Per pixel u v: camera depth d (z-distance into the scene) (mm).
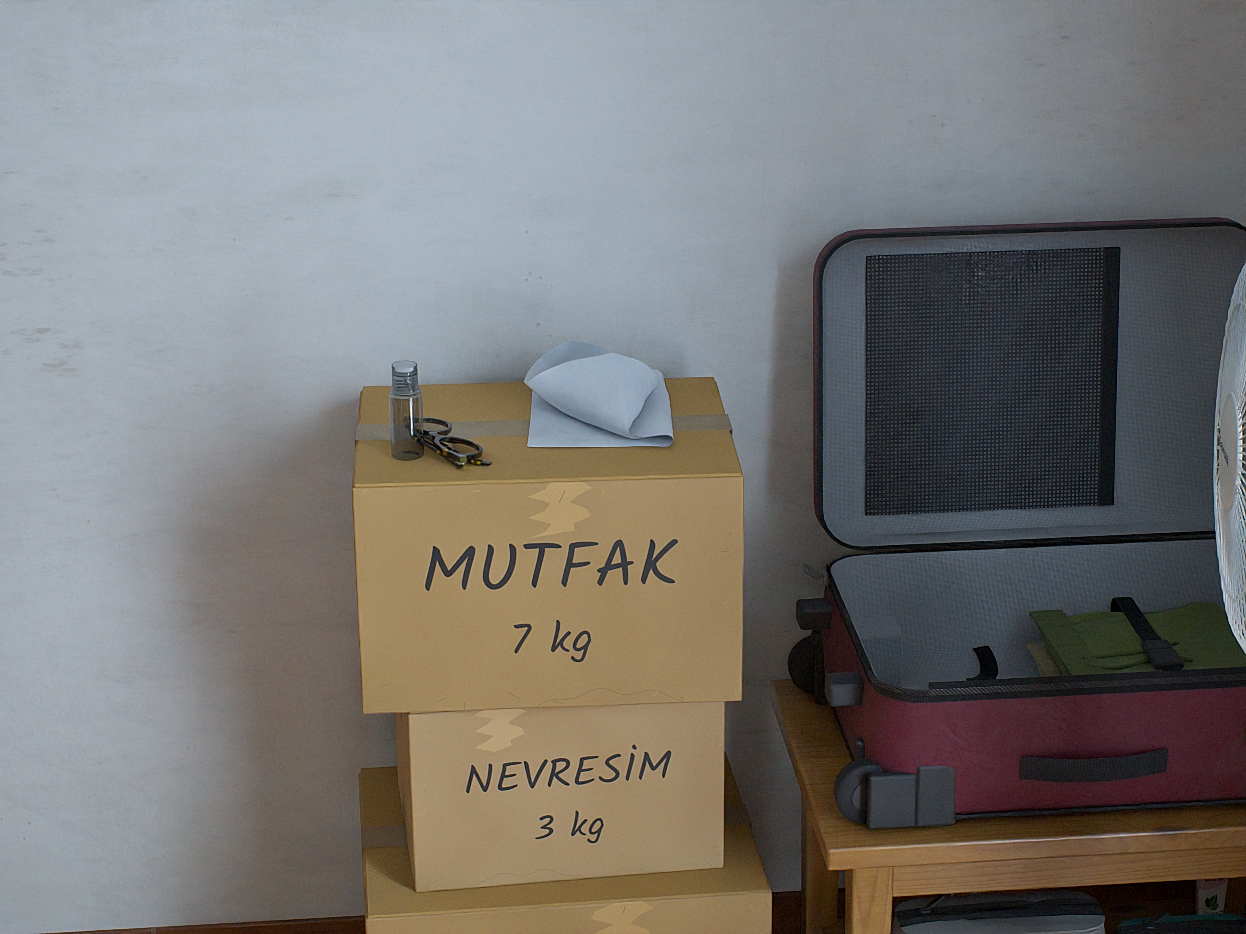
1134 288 2990
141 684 3114
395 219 2940
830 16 2906
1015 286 2975
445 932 2836
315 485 3045
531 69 2894
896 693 2664
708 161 2951
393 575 2716
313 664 3126
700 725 2838
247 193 2913
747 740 3219
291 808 3192
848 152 2964
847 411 2993
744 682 3190
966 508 3030
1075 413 3019
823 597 2960
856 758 2731
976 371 2992
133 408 2990
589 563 2725
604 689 2778
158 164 2892
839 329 2969
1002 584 3011
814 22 2906
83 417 2988
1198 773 2720
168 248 2927
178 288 2945
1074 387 3007
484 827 2843
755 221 2982
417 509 2692
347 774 3183
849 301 2962
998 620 3027
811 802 2778
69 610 3071
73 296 2936
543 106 2911
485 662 2758
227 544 3061
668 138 2937
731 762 3228
